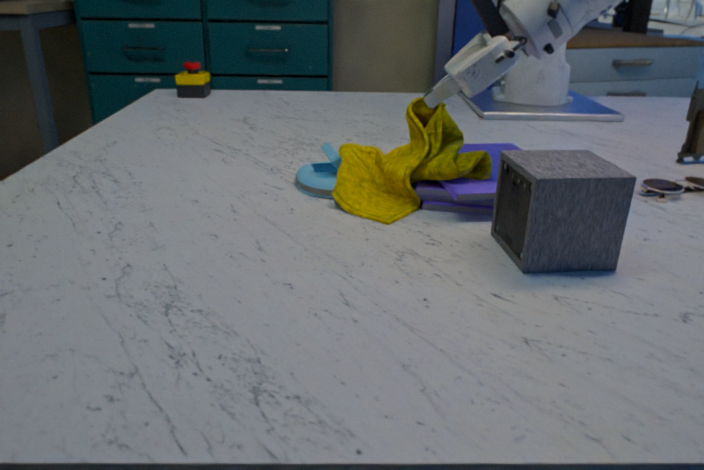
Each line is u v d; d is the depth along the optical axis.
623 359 0.462
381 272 0.592
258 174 0.881
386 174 0.775
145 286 0.556
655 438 0.382
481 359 0.459
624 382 0.435
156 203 0.760
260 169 0.905
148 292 0.546
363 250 0.640
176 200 0.772
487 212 0.744
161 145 1.023
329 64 2.185
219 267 0.596
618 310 0.532
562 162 0.608
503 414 0.400
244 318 0.507
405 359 0.457
